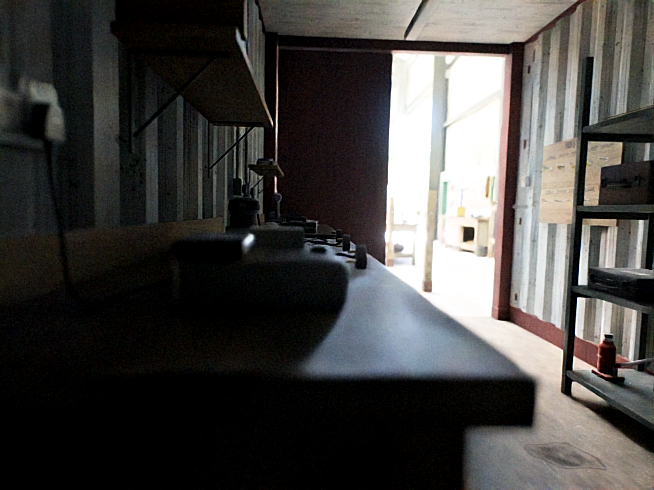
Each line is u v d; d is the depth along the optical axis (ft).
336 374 1.157
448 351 1.368
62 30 2.626
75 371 1.134
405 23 12.695
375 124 14.292
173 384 1.137
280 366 1.202
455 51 14.008
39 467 1.313
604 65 10.167
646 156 8.847
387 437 1.314
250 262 1.835
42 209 2.514
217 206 7.255
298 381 1.150
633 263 9.261
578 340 10.853
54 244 2.184
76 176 2.750
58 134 1.979
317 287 1.854
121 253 2.979
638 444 6.828
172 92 4.551
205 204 6.358
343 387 1.156
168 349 1.322
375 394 1.160
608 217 8.440
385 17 12.334
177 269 1.810
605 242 10.130
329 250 2.330
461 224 39.442
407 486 1.321
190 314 1.757
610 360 8.206
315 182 14.353
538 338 12.516
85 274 2.498
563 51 11.863
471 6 11.569
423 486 1.323
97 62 2.870
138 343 1.373
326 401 1.157
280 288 1.843
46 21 2.520
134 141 3.340
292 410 1.155
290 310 1.868
